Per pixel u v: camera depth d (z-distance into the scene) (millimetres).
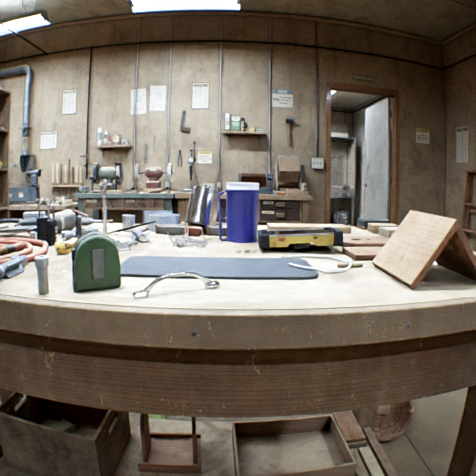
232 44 4529
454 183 4563
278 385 588
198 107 4580
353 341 500
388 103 4804
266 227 1374
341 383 593
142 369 576
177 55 4511
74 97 4489
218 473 1130
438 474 1209
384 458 1175
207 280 600
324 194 4748
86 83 4484
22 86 4432
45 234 965
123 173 4494
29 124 4489
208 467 1158
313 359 586
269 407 591
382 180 5105
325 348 585
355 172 8200
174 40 4459
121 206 4065
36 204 4204
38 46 4392
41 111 4483
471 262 585
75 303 493
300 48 4567
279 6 4300
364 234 1237
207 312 494
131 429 1329
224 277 657
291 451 1237
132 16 4404
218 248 948
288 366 585
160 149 4610
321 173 4723
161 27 4466
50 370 570
